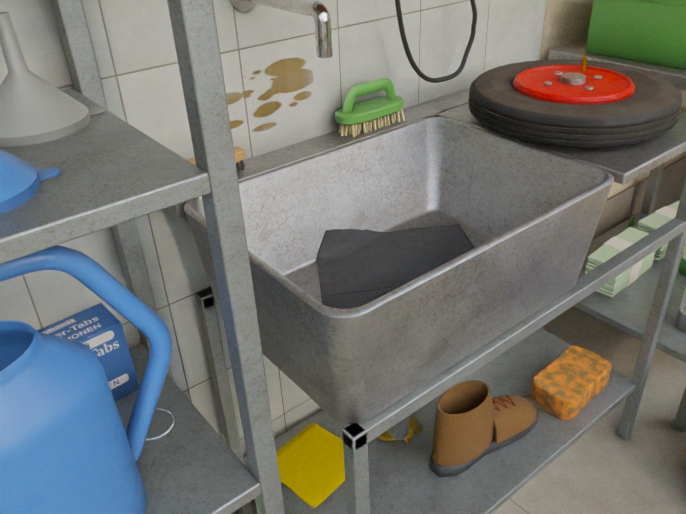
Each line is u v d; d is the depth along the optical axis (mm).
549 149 1061
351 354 729
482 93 1112
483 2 1297
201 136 572
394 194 1214
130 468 742
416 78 1262
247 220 1023
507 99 1071
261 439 785
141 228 1007
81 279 642
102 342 902
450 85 1333
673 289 1721
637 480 1460
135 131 690
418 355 821
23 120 665
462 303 829
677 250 1274
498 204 1159
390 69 1208
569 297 1038
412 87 1264
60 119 682
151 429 905
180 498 803
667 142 1064
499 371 1530
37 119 669
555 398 1374
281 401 1388
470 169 1189
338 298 1035
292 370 863
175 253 1065
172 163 609
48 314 964
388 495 1241
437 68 1288
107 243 980
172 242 1053
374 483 1266
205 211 630
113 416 700
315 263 1134
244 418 773
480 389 1269
